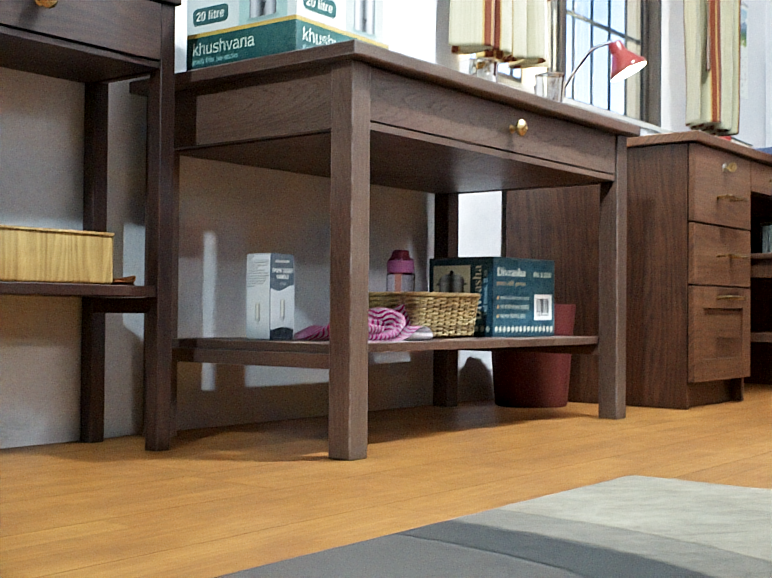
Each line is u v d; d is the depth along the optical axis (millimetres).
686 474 1782
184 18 2389
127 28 1958
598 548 1178
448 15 3161
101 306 2117
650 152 3063
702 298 3021
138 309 2049
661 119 4578
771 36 5155
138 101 2290
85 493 1549
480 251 3284
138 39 1977
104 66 2007
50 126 2124
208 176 2441
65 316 2148
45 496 1521
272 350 2056
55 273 1845
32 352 2090
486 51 3181
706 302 3043
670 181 3025
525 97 2313
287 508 1445
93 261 1905
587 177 2631
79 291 1883
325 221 2744
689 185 2993
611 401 2694
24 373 2077
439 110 2125
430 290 2667
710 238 3067
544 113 2432
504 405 3034
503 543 1199
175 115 2211
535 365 2987
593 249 3166
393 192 2958
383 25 2203
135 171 2283
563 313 3005
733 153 3205
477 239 3272
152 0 2014
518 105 2340
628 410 2948
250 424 2503
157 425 2010
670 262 3020
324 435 2295
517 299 2620
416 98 2067
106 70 2041
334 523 1346
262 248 2571
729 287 3226
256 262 2178
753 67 5045
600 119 2573
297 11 1994
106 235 1927
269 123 2048
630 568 1087
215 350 2126
